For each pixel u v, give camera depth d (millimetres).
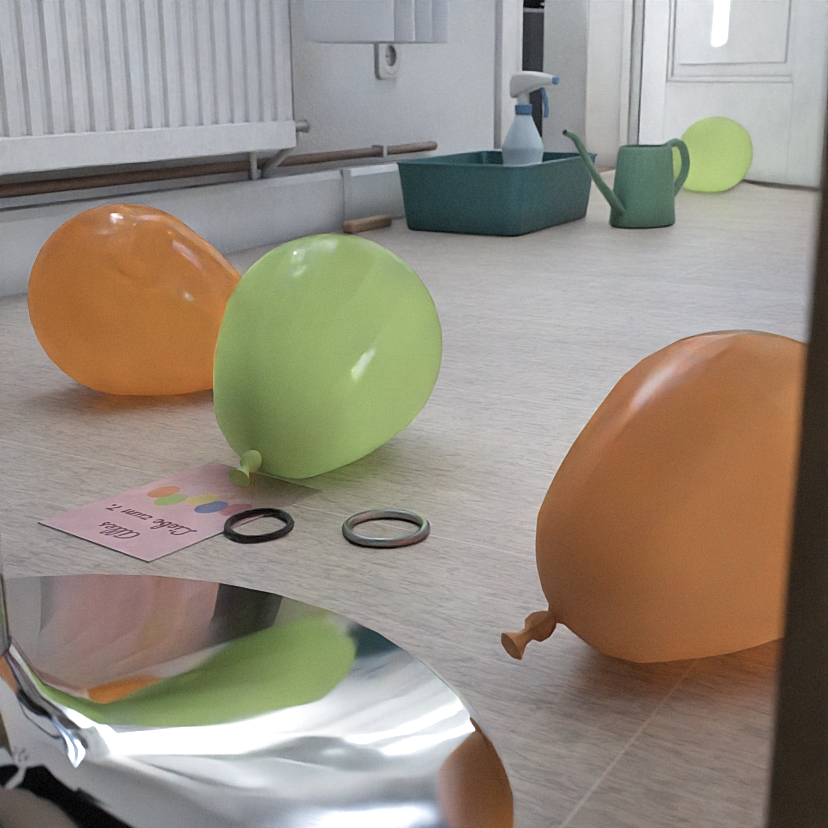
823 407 143
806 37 2673
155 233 963
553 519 538
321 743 457
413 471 829
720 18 2950
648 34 3219
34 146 1394
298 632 557
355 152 2148
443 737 471
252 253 1851
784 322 1308
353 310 777
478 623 599
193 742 448
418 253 1836
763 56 2822
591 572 515
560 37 3535
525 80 2211
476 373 1098
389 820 415
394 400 796
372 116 2222
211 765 435
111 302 938
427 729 476
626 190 2089
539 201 2051
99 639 536
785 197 2599
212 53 1636
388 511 739
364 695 498
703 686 535
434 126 2415
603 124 3396
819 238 139
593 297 1464
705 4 2997
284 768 438
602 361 1139
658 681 540
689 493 503
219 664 515
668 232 2050
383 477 817
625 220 2097
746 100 2884
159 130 1564
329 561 677
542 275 1626
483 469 832
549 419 950
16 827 393
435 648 573
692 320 1323
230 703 480
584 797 454
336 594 634
